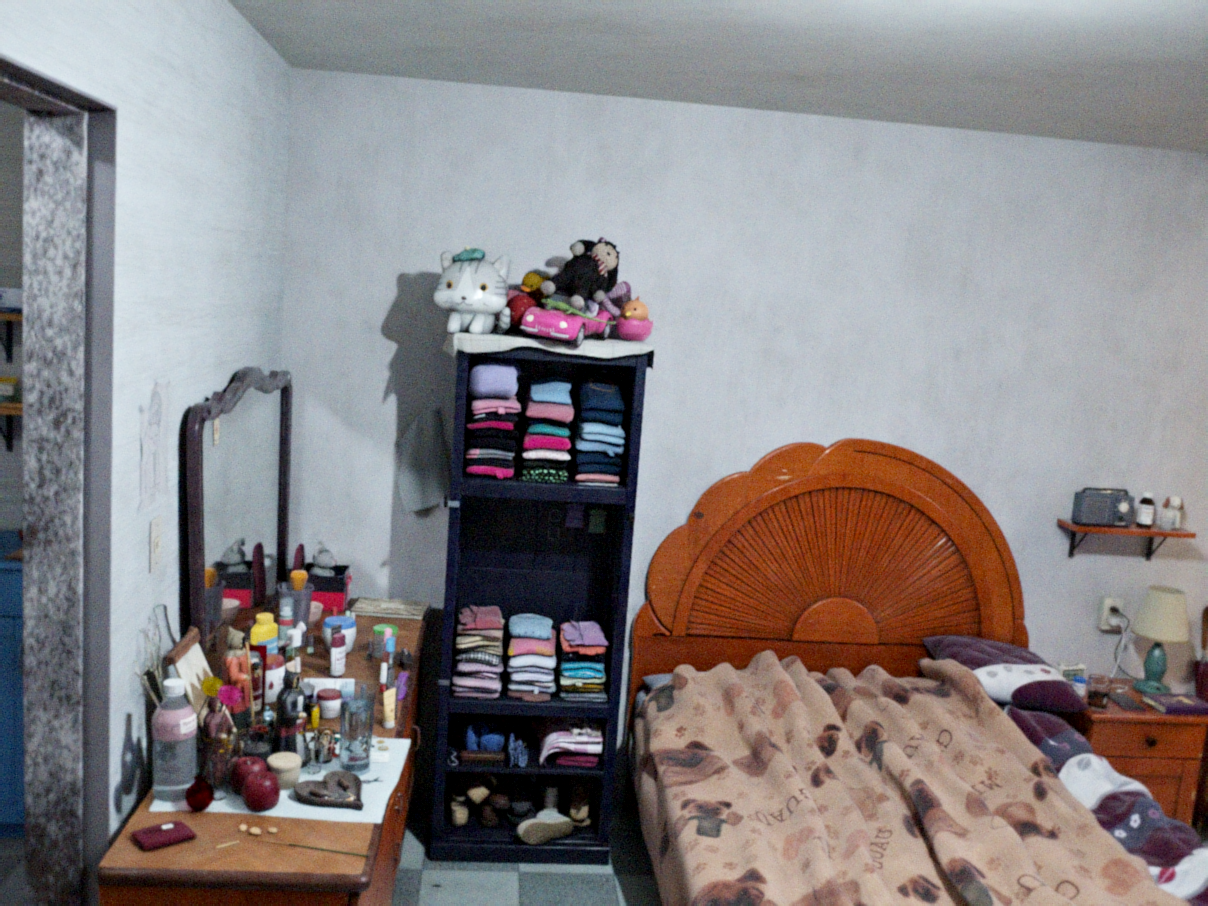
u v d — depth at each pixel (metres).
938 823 2.738
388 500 3.715
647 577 3.795
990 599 3.895
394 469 3.701
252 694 2.621
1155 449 3.928
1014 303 3.804
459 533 3.666
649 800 3.177
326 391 3.644
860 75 2.987
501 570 3.727
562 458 3.374
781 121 3.645
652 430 3.759
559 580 3.748
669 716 3.377
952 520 3.840
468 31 2.812
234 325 2.950
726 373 3.752
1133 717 3.615
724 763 3.116
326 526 3.710
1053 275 3.802
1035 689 3.528
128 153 2.039
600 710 3.481
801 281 3.728
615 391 3.456
